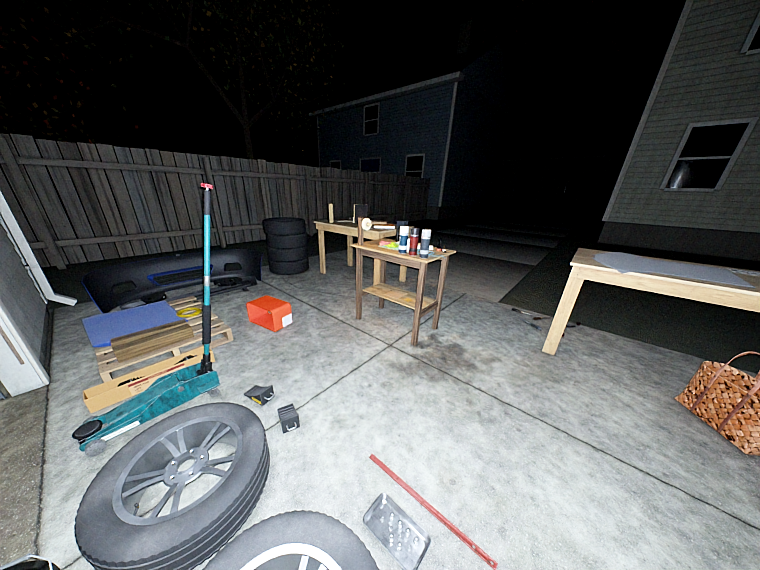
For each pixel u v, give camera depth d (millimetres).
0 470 1152
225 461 1048
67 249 3976
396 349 2119
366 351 2081
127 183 4262
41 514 1004
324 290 3304
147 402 1378
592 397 1671
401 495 1103
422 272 1906
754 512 1076
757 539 990
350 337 2272
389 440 1345
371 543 950
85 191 3943
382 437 1360
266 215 6211
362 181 8209
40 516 998
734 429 1367
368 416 1484
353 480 1155
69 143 3701
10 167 3322
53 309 2614
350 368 1878
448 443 1338
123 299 2791
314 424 1424
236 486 937
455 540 965
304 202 6898
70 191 3835
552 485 1157
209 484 1123
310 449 1287
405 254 1979
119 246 4412
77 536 799
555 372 1898
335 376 1794
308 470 1191
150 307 2430
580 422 1484
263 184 5945
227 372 1802
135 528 821
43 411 1454
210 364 1604
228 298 2988
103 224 4189
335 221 3702
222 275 3569
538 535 986
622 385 1785
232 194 5509
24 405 1489
